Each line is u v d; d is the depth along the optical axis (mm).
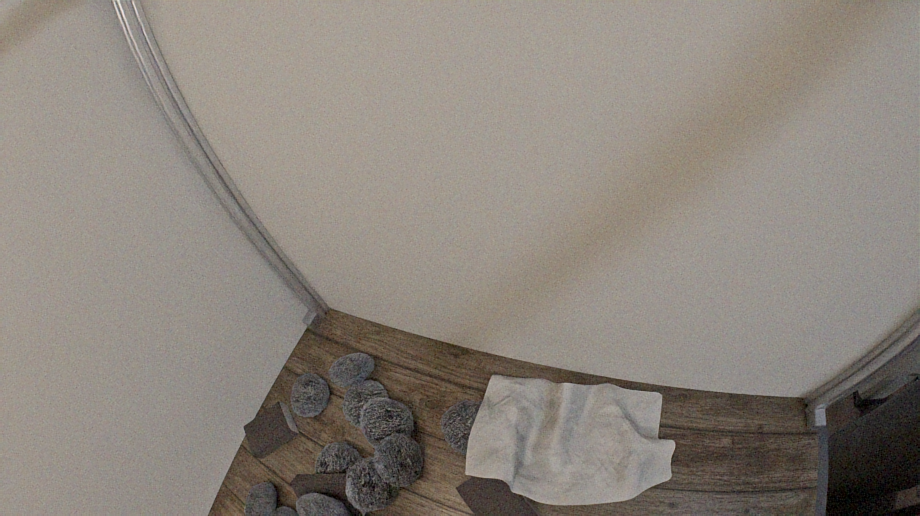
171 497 278
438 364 526
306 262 506
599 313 340
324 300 621
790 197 159
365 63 201
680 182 193
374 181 297
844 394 247
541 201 252
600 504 334
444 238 329
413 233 340
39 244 134
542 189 242
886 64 60
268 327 521
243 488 385
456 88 199
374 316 578
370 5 164
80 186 184
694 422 378
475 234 308
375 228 357
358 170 292
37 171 119
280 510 344
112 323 241
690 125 162
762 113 133
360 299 539
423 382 507
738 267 223
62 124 138
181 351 349
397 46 185
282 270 512
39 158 118
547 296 347
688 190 195
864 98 85
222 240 415
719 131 155
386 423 419
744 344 293
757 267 214
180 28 196
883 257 136
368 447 438
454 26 165
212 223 393
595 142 197
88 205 199
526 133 210
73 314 183
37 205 127
